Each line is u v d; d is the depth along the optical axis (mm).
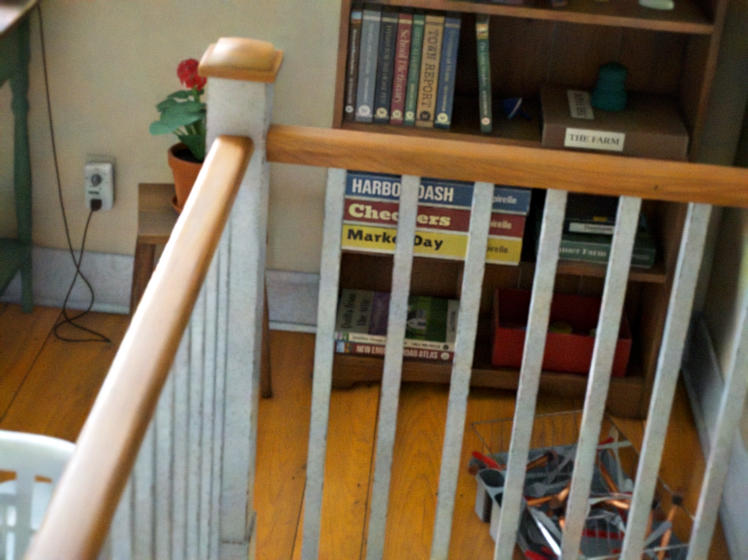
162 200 3177
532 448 3071
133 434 1405
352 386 3297
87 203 3375
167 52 3240
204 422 2098
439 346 3230
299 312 3502
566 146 2954
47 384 3200
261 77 2090
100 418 1422
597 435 2382
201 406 1958
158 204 3158
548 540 2822
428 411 3225
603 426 3227
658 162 2184
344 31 2893
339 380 3273
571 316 3409
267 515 2827
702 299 3437
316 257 3450
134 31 3223
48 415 3087
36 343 3359
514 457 2411
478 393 3313
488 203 2205
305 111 3284
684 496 2797
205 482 2146
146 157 3360
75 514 1278
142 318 1613
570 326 3362
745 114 3202
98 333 3414
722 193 2161
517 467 2420
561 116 2981
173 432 1727
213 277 1989
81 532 1256
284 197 3384
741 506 2828
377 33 2916
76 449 1374
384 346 3240
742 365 2305
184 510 1896
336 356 3240
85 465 1347
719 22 2837
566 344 3215
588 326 3418
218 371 2184
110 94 3294
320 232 3420
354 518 2840
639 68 3152
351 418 3173
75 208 3431
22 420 3061
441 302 3402
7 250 3360
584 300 3388
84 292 3514
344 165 2182
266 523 2804
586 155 2187
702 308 3448
